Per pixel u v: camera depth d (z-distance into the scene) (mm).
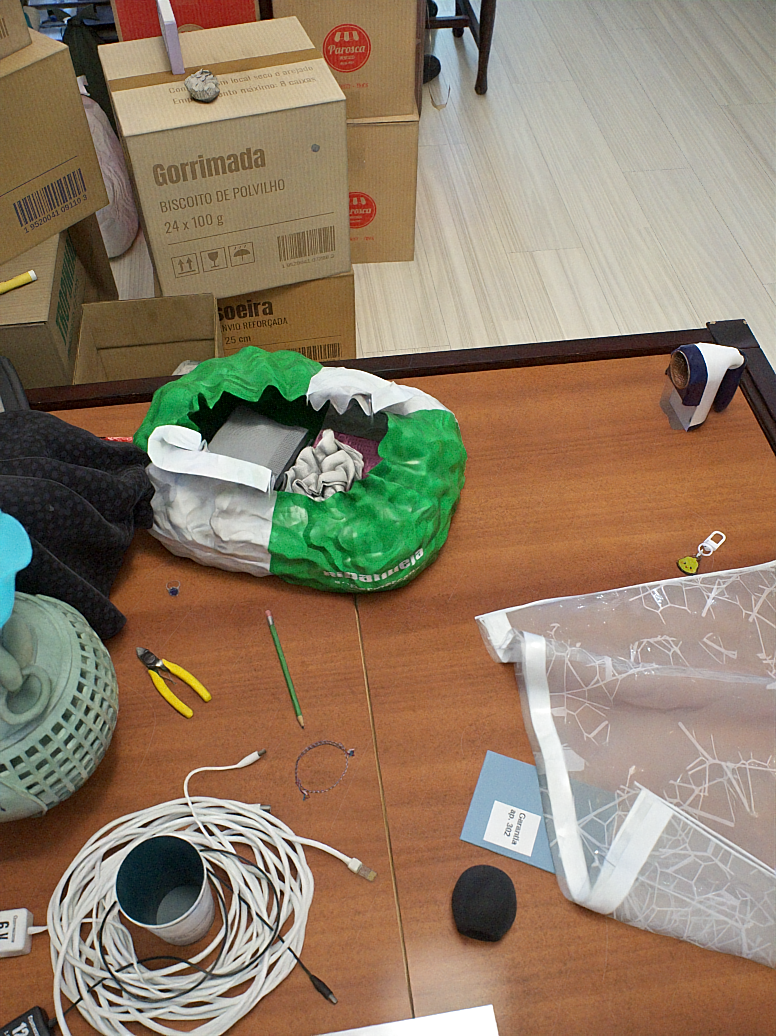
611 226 2239
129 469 1163
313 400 1247
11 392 1169
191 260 1592
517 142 2465
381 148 1906
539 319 2026
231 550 1162
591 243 2196
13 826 1024
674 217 2265
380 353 1954
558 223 2244
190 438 1127
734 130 2518
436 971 938
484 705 1120
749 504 1314
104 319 1633
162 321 1655
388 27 1725
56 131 1441
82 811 1036
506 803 1044
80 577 1079
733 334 1508
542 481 1337
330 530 1134
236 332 1784
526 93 2625
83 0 2917
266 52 1542
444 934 960
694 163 2414
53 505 1042
